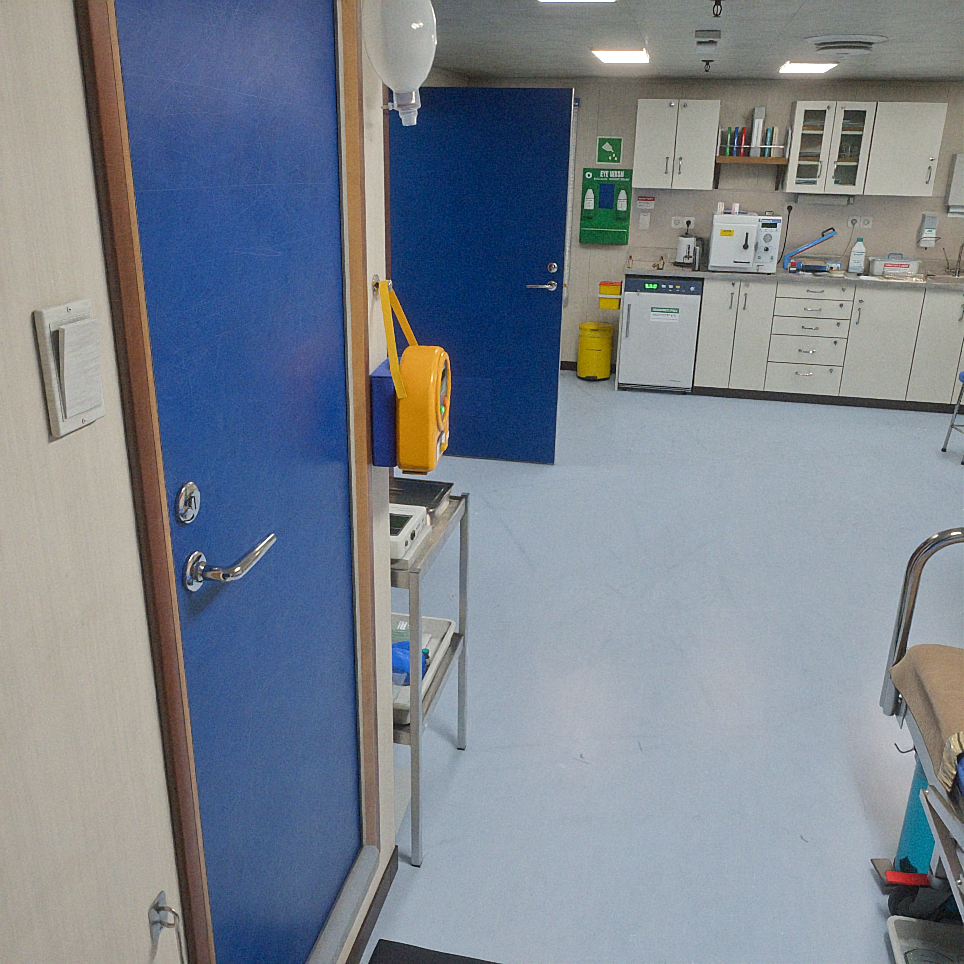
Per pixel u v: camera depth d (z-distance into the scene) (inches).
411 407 68.42
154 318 41.42
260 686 56.57
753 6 127.54
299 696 63.15
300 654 62.63
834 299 252.59
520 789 103.97
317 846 69.62
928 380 254.61
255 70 48.69
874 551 168.00
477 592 149.34
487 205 192.93
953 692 78.12
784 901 89.29
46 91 32.65
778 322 257.62
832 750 111.95
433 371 68.52
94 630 38.41
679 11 133.78
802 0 121.51
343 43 58.97
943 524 180.94
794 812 101.32
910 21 138.67
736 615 143.83
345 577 70.34
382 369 70.40
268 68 50.14
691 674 127.44
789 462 214.86
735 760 109.72
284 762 61.55
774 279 253.00
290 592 59.90
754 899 89.45
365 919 82.42
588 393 270.79
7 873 34.40
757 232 251.11
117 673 40.38
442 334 204.27
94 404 36.09
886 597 150.74
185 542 45.96
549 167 187.88
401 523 85.60
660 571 158.18
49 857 36.82
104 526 38.44
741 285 256.35
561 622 140.54
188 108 42.61
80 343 34.45
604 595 149.29
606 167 275.24
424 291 201.84
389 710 84.60
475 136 188.81
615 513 182.73
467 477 200.58
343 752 73.73
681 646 134.54
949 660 82.92
